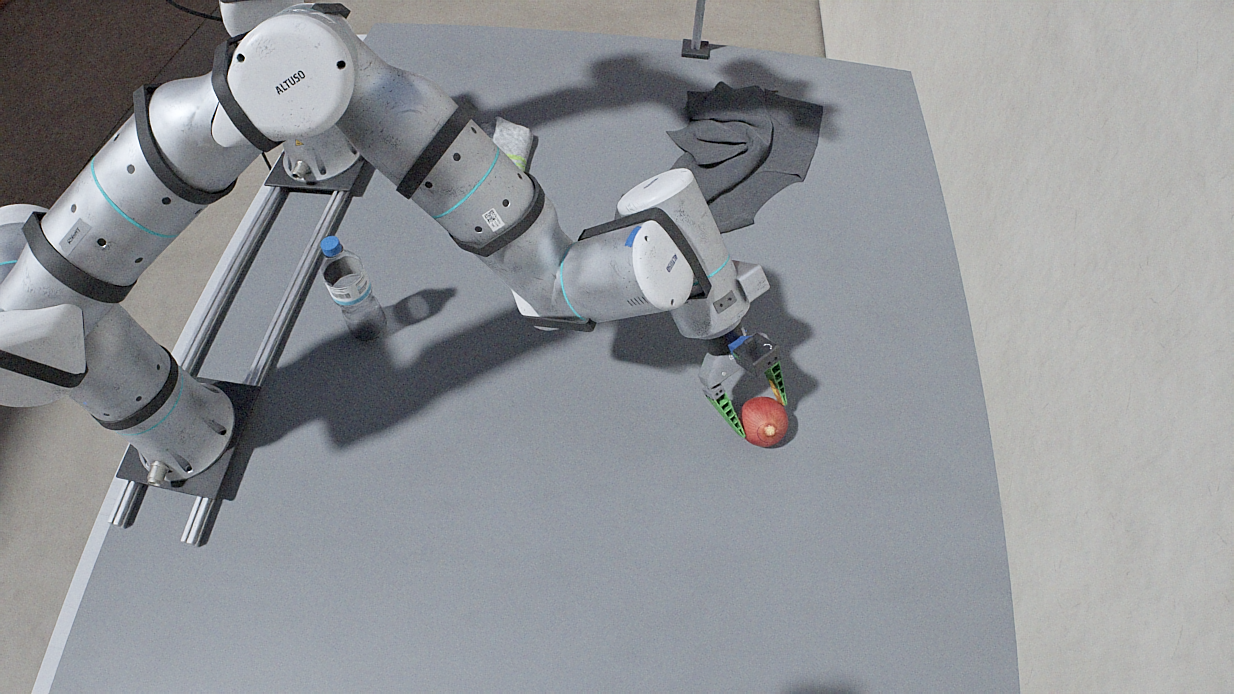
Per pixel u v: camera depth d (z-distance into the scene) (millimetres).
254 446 916
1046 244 955
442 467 908
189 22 2945
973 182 1241
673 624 803
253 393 932
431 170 619
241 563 825
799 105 1338
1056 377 892
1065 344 878
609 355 1009
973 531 867
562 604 814
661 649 787
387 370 988
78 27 3001
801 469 916
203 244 2161
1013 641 785
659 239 689
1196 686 528
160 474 822
